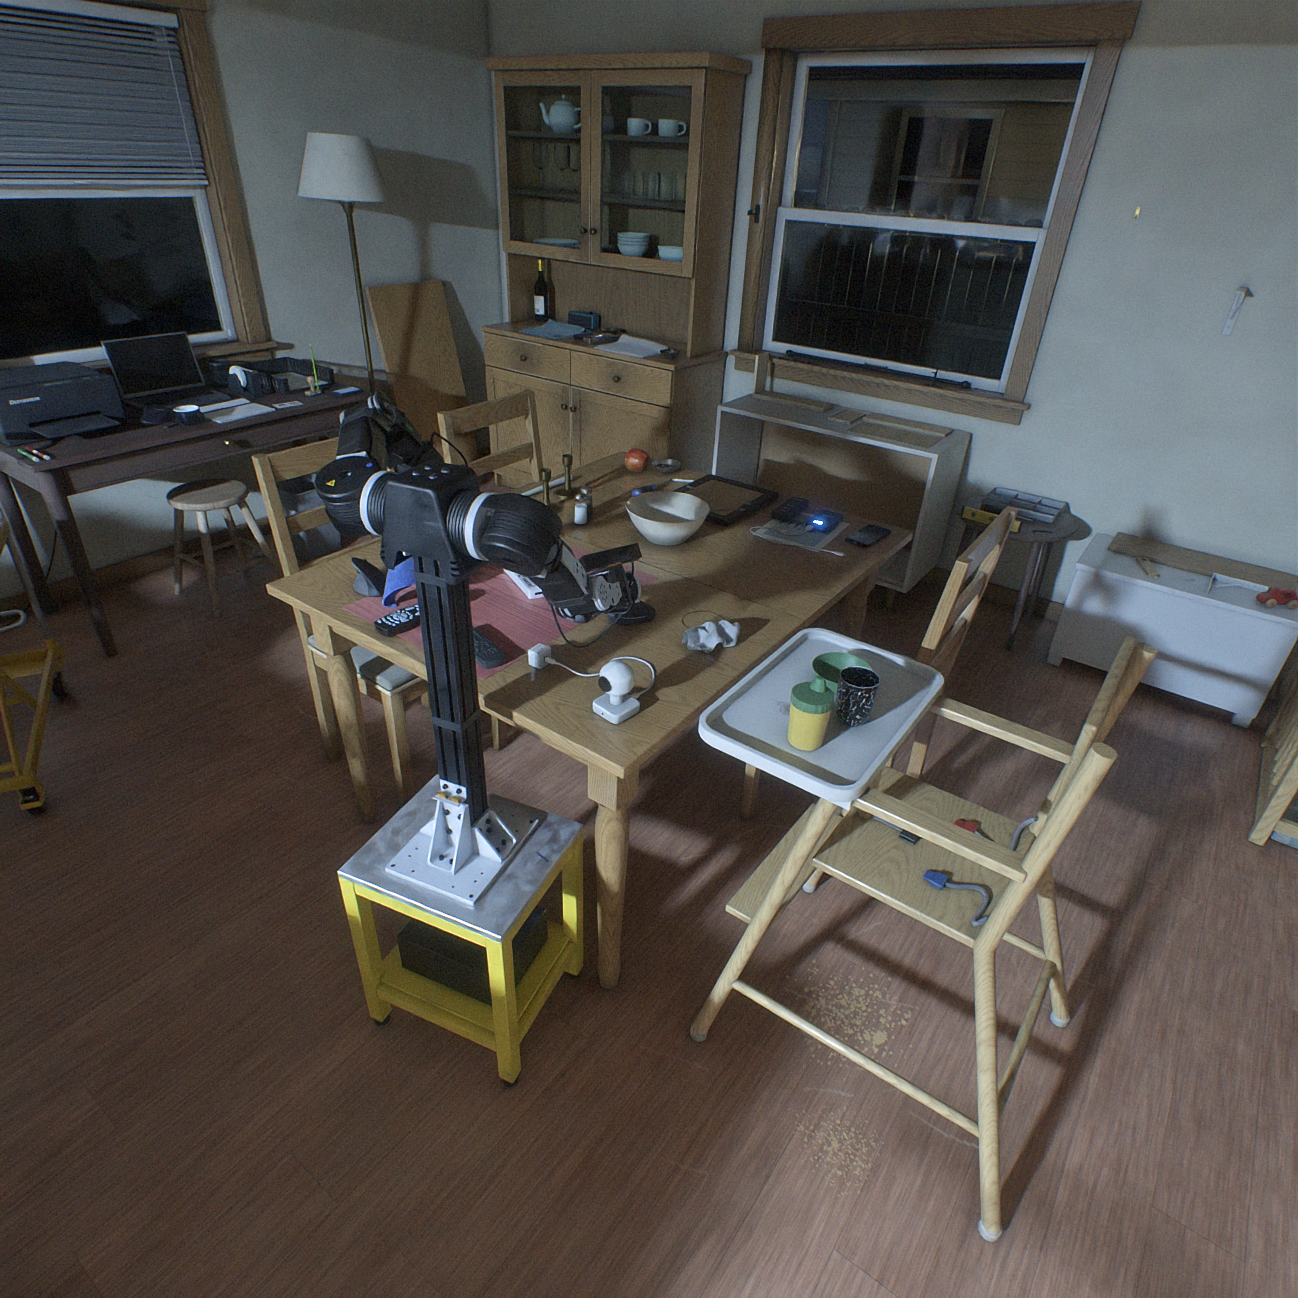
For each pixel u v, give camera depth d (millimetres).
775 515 2377
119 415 2930
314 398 3357
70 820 2284
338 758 2551
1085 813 2484
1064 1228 1507
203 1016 1796
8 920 1990
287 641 3136
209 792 2404
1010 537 3052
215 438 3035
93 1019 1779
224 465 3685
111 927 1985
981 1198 1474
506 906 1497
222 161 3243
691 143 3317
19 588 3193
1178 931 2111
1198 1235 1506
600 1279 1409
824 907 2130
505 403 2668
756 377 3698
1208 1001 1935
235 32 3144
